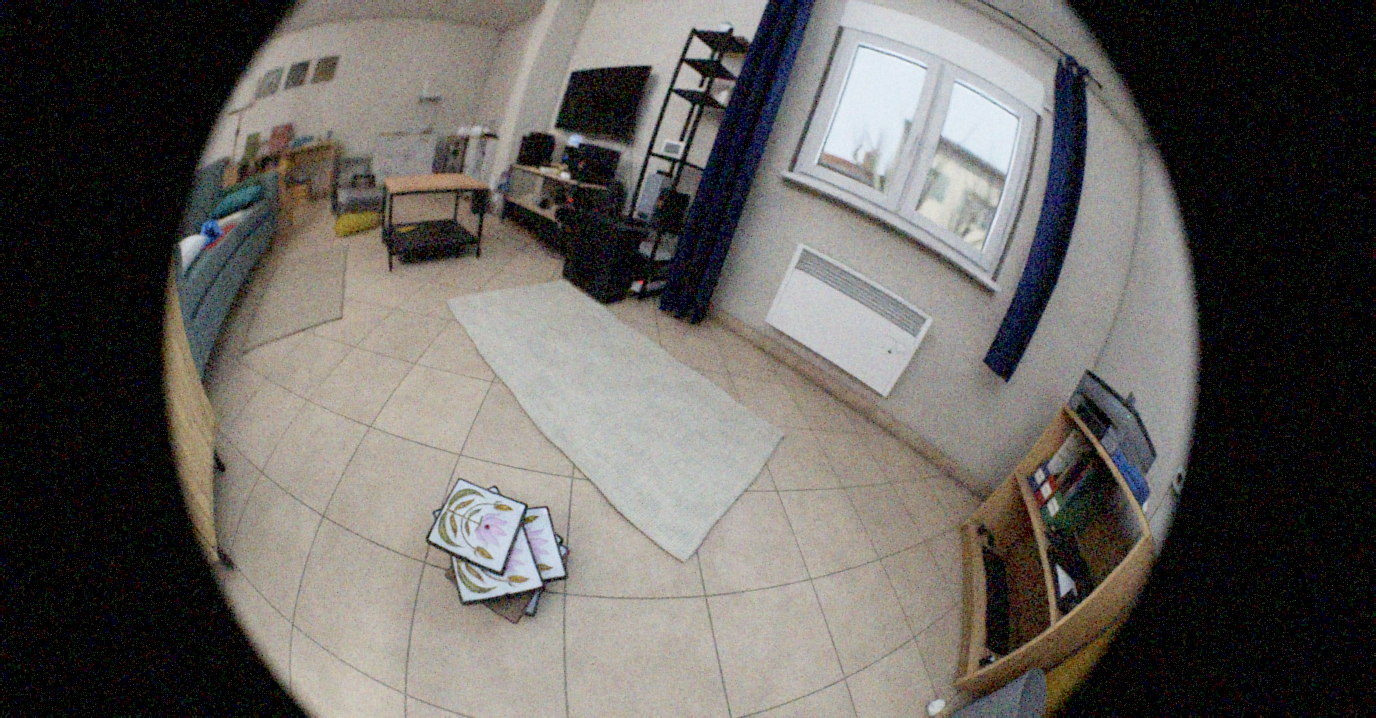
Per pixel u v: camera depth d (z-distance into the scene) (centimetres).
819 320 148.6
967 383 117.1
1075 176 43.0
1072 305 70.5
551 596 49.0
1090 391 44.5
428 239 140.8
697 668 43.5
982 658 31.9
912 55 83.1
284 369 49.8
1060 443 59.8
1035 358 90.4
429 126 272.7
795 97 128.8
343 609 21.7
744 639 51.0
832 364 159.2
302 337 63.5
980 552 73.1
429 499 54.0
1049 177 55.0
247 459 22.0
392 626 26.8
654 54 162.6
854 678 41.7
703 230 146.0
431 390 79.4
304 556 22.7
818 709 35.1
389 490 49.7
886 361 133.3
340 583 25.6
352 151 202.2
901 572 72.0
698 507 79.8
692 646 47.8
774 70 111.0
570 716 28.4
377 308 96.8
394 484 51.7
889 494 104.2
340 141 177.3
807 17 88.4
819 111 125.7
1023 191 79.8
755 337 180.7
